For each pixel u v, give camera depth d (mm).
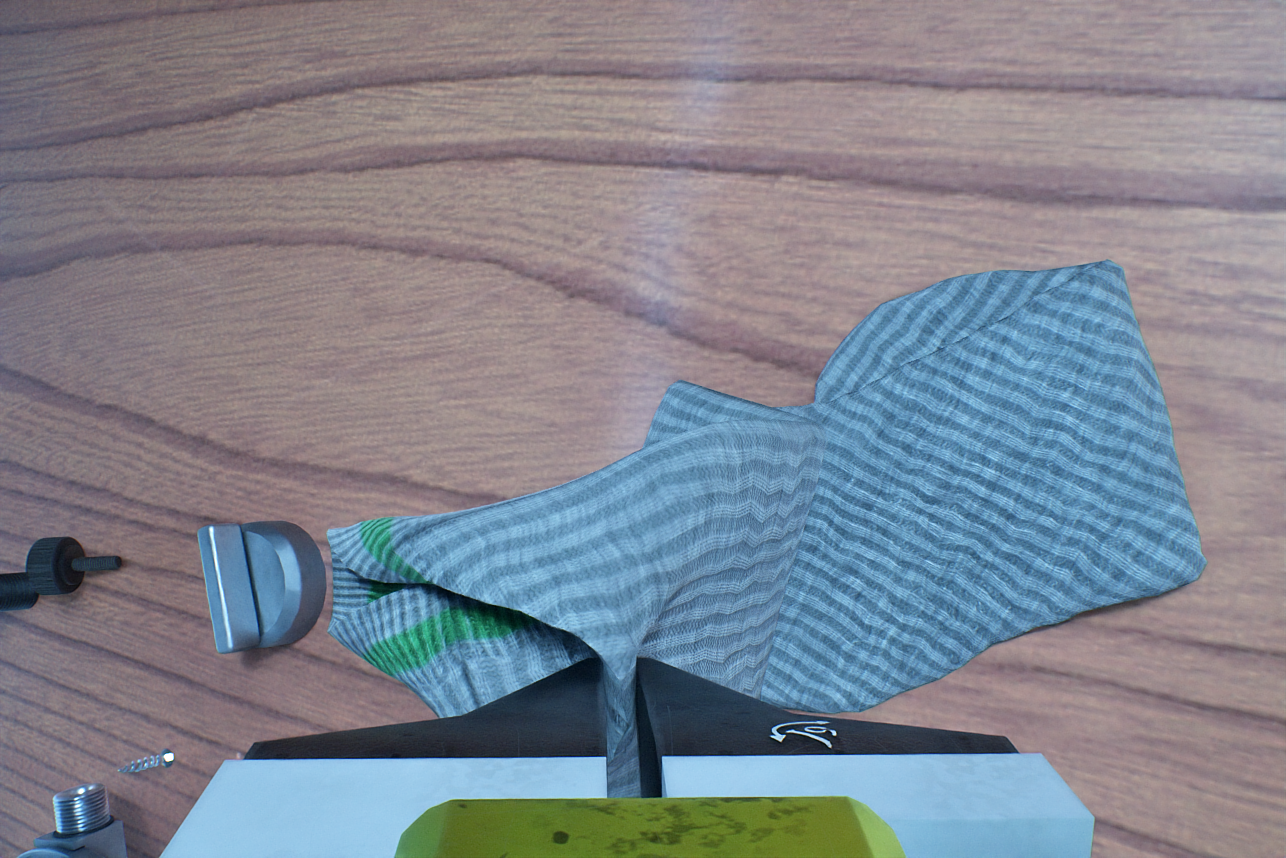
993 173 261
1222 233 237
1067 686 246
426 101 350
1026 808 92
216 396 390
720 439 173
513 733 112
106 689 410
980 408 244
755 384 288
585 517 161
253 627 347
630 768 165
